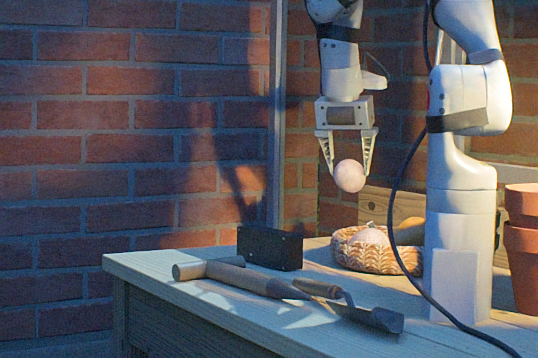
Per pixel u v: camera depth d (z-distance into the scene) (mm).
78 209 2085
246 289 1396
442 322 1229
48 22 2008
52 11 2010
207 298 1347
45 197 2041
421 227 1630
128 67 2116
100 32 2074
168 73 2168
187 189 2219
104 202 2117
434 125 1215
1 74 1965
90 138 2083
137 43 2120
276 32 2270
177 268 1451
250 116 2288
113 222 2128
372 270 1533
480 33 1272
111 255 1662
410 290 1424
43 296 2056
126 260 1619
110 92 2098
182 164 2209
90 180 2093
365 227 1715
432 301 1223
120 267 1599
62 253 2071
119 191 2132
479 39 1272
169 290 1435
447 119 1200
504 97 1200
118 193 2131
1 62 1965
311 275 1527
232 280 1414
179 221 2216
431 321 1234
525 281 1256
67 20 2030
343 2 1664
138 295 1611
